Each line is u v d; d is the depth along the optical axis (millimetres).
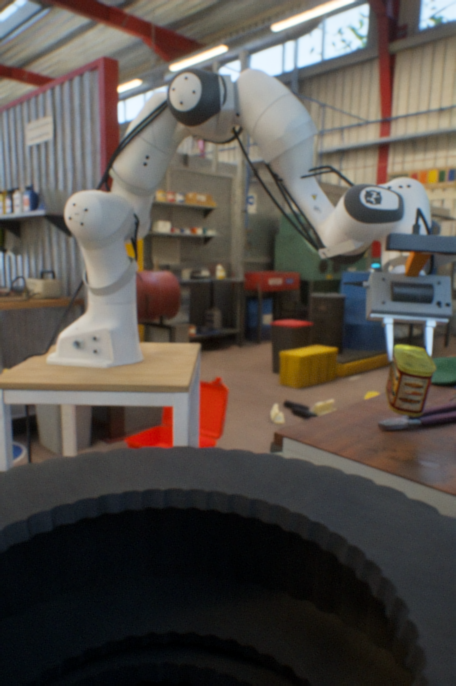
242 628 634
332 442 776
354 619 625
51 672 573
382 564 460
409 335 6116
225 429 3492
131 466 645
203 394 3087
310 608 662
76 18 10875
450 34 7863
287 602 673
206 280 5967
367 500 563
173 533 715
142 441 3055
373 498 565
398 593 421
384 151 8948
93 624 633
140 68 13620
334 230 953
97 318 1144
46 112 3411
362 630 622
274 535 680
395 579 439
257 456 676
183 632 628
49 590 660
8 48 12686
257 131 958
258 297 6741
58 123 3275
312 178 1024
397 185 930
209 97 935
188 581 712
